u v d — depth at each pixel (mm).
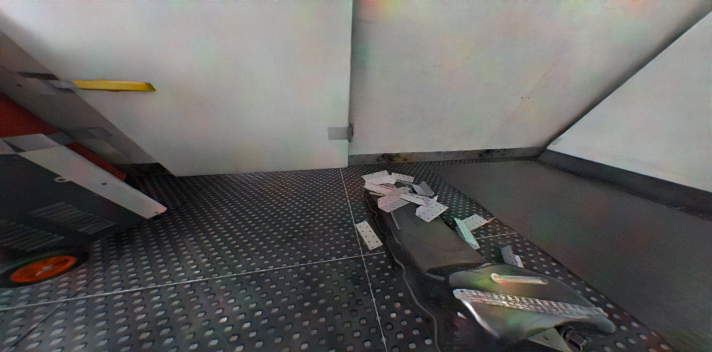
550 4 470
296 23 386
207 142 579
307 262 365
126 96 441
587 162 797
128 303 288
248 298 300
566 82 675
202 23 362
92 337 248
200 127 535
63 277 324
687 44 546
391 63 521
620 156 692
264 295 305
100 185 344
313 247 399
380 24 445
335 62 458
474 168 833
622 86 671
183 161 622
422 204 408
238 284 320
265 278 332
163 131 526
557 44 557
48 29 335
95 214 351
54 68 379
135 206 403
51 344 241
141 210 416
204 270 343
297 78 472
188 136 551
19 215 278
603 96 765
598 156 748
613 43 584
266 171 729
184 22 357
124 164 636
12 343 240
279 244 405
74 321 265
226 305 289
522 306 180
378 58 504
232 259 366
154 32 361
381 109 636
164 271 339
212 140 576
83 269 339
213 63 417
